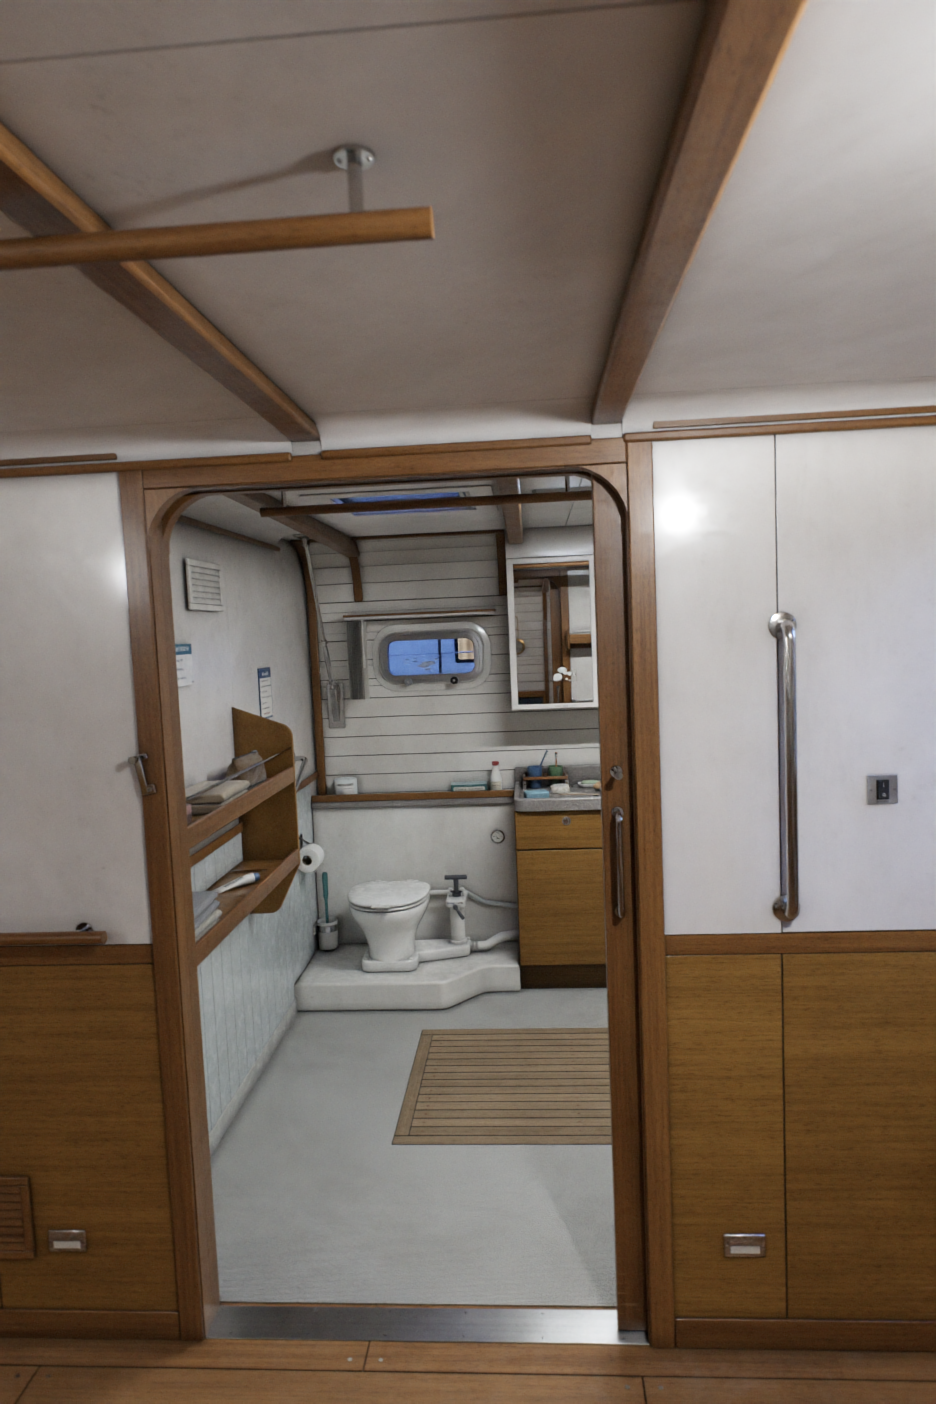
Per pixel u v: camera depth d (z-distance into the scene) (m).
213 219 0.943
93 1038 2.044
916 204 0.978
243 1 0.623
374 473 1.884
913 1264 1.956
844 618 1.852
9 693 1.989
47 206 0.842
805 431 1.813
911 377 1.701
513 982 3.982
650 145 0.834
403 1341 2.054
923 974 1.902
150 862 1.989
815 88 0.755
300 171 0.854
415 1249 2.353
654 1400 1.870
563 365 1.524
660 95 0.755
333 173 0.860
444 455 1.871
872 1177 1.946
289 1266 2.310
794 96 0.765
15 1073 2.064
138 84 0.711
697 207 0.901
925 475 1.818
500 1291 2.191
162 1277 2.082
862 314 1.329
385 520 3.501
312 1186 2.642
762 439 1.834
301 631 4.238
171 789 2.005
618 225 0.998
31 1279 2.105
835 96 0.768
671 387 1.697
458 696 4.335
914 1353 1.961
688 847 1.914
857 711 1.866
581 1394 1.892
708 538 1.858
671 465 1.850
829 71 0.732
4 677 1.987
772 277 1.170
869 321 1.362
